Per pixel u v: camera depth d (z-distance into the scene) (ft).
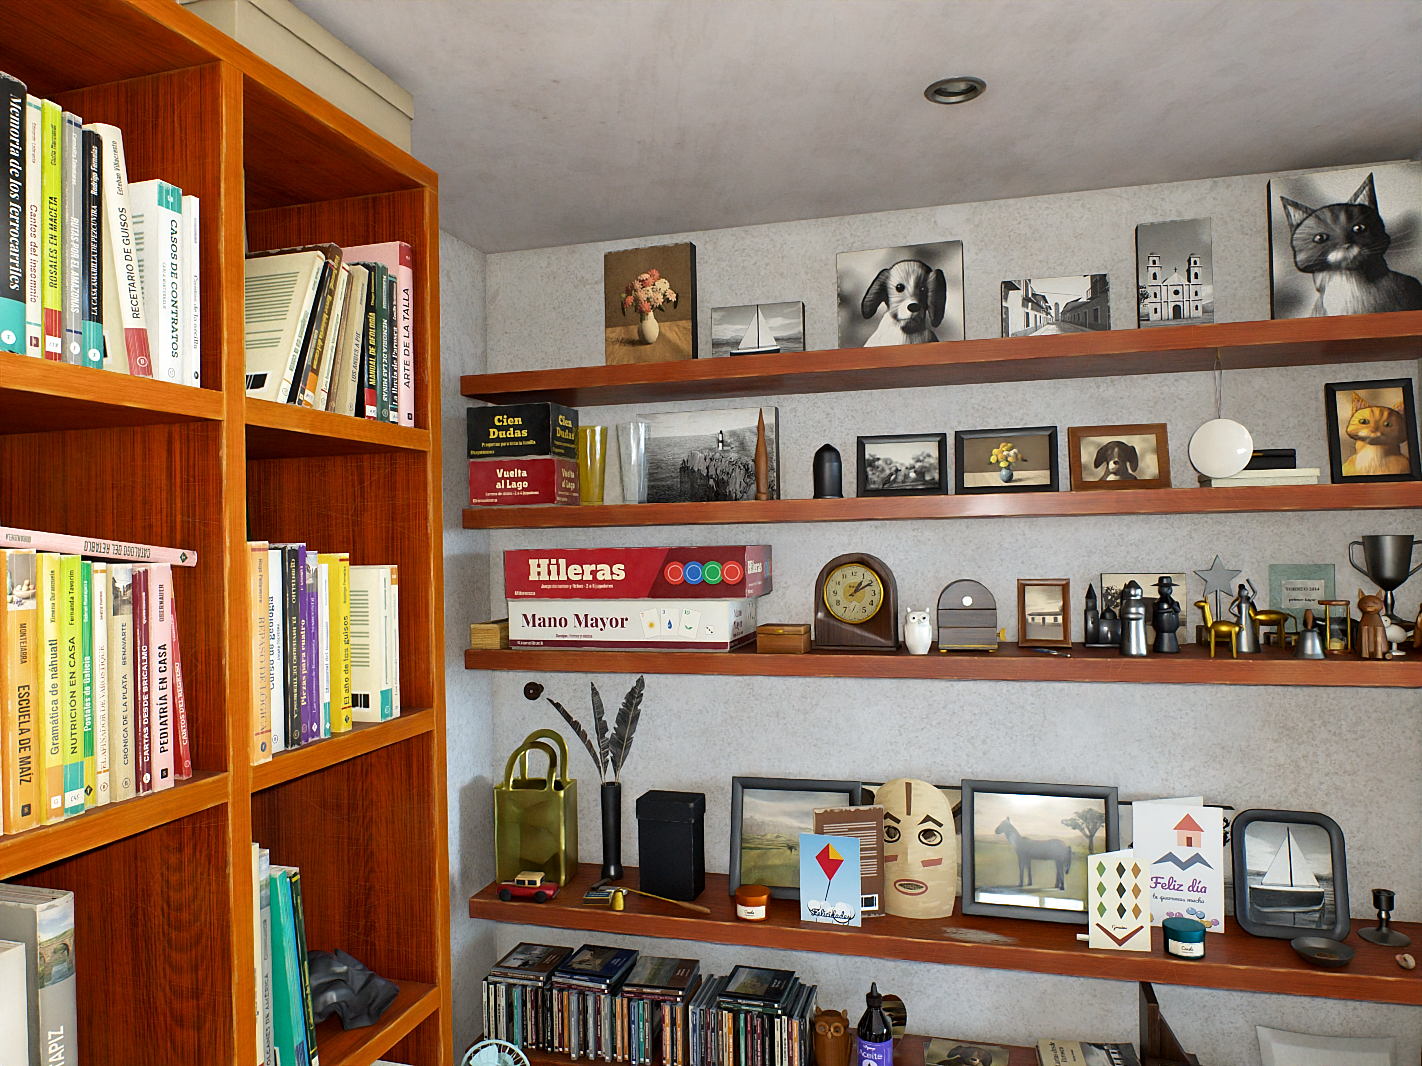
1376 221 5.544
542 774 7.371
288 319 3.886
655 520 6.221
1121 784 6.271
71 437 3.576
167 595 3.175
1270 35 4.357
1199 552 6.154
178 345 3.275
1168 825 5.850
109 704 2.995
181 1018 3.429
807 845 6.085
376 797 4.732
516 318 7.450
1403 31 4.323
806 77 4.717
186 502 3.432
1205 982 5.340
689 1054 6.280
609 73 4.640
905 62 4.581
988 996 6.485
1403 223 5.496
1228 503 5.325
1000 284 6.491
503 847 6.823
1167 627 5.657
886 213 6.697
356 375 4.194
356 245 4.780
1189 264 5.852
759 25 4.227
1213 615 6.130
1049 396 6.404
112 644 2.994
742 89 4.833
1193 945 5.389
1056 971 5.552
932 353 5.760
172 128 3.460
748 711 6.942
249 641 3.479
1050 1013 6.378
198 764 3.412
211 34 3.350
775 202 6.482
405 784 4.689
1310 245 5.662
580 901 6.482
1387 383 5.498
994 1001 6.475
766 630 6.060
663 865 6.511
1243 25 4.269
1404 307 5.495
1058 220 6.394
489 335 7.511
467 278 7.252
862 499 5.867
